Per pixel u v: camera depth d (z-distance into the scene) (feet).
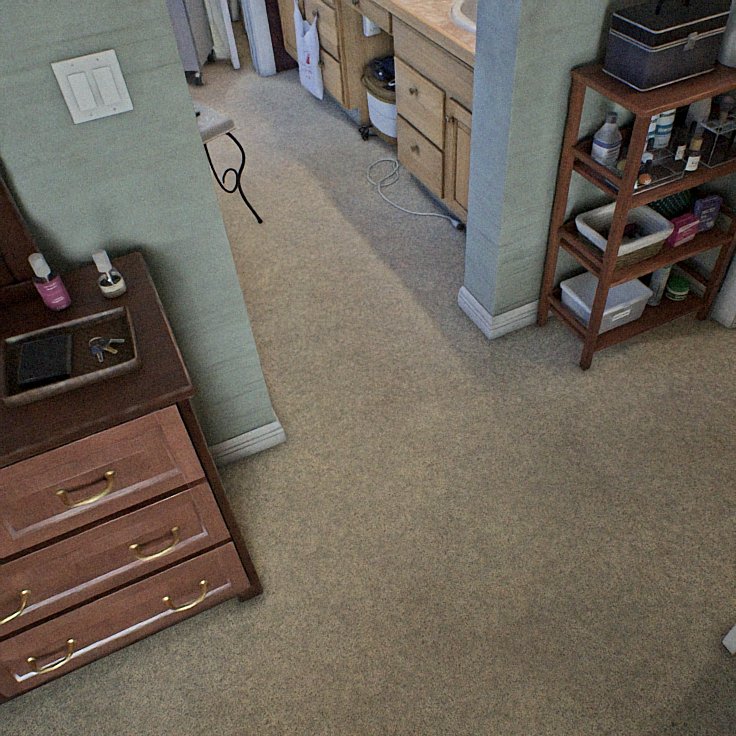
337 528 6.440
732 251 7.353
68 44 4.046
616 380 7.499
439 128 8.720
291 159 11.331
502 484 6.661
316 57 11.685
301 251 9.530
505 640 5.613
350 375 7.811
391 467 6.885
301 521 6.518
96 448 3.991
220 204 10.510
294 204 10.376
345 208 10.210
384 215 10.015
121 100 4.354
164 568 5.078
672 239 7.087
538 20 5.623
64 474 4.031
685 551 6.055
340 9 10.533
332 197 10.444
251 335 6.123
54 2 3.883
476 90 6.502
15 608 4.627
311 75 12.072
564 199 6.905
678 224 6.980
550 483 6.633
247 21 13.150
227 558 5.315
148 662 5.678
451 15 8.061
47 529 4.248
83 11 3.971
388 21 9.005
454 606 5.840
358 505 6.600
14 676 5.117
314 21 11.263
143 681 5.574
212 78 13.802
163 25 4.199
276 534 6.437
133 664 5.675
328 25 10.933
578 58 6.046
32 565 4.401
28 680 5.211
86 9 3.971
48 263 4.863
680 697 5.231
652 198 6.189
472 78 7.591
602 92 5.747
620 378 7.515
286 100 12.886
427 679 5.440
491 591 5.912
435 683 5.415
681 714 5.149
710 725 5.086
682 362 7.621
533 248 7.423
